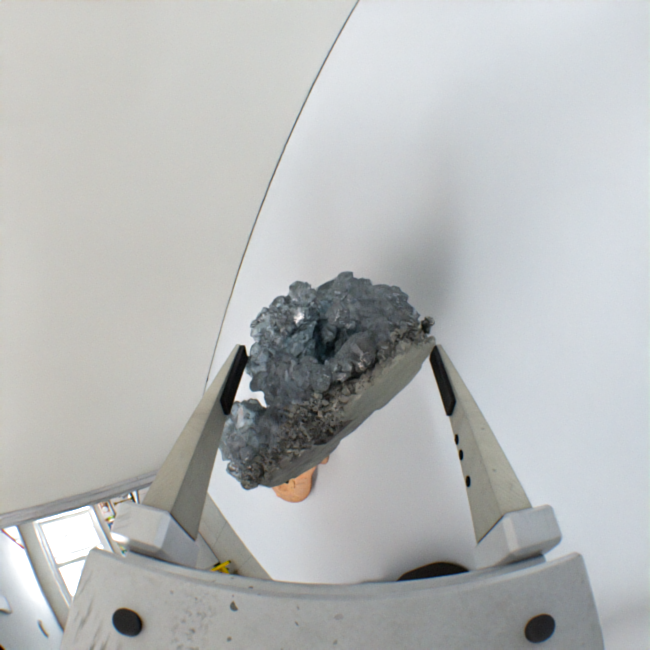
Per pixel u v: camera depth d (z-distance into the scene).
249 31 0.193
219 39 0.184
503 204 0.185
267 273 0.344
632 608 0.106
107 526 2.992
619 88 0.110
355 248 0.267
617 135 0.122
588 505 0.156
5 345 0.205
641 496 0.128
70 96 0.140
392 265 0.247
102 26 0.118
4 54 0.077
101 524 2.964
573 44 0.119
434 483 0.242
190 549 0.069
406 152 0.223
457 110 0.191
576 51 0.120
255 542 0.469
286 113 0.278
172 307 0.343
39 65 0.105
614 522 0.140
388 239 0.246
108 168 0.201
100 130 0.176
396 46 0.207
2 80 0.090
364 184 0.252
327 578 0.356
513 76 0.157
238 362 0.125
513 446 0.197
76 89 0.140
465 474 0.090
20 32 0.075
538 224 0.172
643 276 0.130
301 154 0.292
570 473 0.168
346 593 0.053
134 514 0.060
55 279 0.220
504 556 0.055
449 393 0.108
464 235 0.206
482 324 0.206
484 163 0.187
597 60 0.112
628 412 0.141
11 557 1.457
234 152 0.273
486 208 0.193
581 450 0.163
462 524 0.226
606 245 0.144
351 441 0.296
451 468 0.231
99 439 0.374
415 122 0.214
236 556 2.645
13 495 0.285
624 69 0.101
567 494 0.168
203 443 0.091
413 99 0.210
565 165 0.152
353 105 0.246
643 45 0.081
